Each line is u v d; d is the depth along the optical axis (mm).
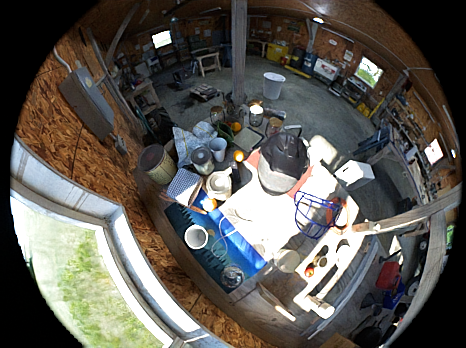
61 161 137
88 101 260
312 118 2425
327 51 2467
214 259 547
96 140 407
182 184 624
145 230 491
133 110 2156
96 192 290
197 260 542
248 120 912
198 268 526
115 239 341
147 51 3131
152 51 3306
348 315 300
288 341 295
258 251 565
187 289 409
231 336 268
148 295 267
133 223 434
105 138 524
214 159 770
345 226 573
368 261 449
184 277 474
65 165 156
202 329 226
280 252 515
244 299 459
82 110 257
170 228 603
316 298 374
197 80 3156
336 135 2251
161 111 1493
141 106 2037
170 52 3677
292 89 2967
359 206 1603
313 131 2245
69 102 160
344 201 636
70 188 169
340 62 2437
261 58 4386
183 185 621
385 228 385
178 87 3021
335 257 520
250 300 455
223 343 198
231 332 297
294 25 2330
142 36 2240
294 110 2502
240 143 801
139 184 703
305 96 2846
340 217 616
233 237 593
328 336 245
